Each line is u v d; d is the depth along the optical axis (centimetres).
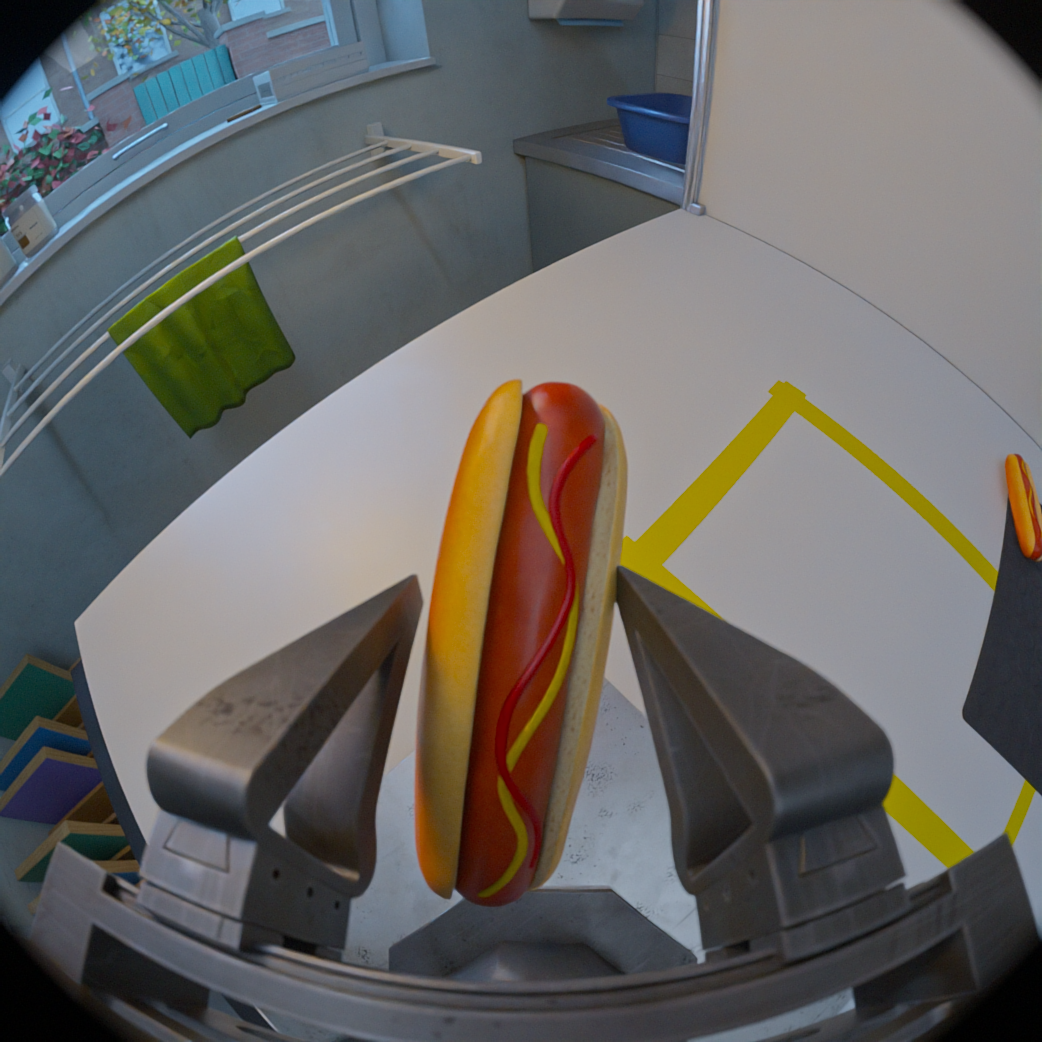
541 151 91.2
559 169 94.2
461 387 47.1
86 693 31.6
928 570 33.6
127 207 48.6
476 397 46.2
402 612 10.5
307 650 7.8
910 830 22.6
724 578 35.3
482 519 10.3
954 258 38.1
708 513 38.2
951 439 41.1
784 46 34.0
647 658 9.7
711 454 41.3
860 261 51.2
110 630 35.0
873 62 27.0
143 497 88.6
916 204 37.8
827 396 44.6
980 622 30.2
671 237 62.2
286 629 35.0
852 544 35.7
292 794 7.6
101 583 89.2
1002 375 41.0
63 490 69.0
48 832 57.8
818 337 49.7
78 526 76.4
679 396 45.0
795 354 48.0
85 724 29.9
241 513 41.1
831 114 37.8
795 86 38.2
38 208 35.9
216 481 103.8
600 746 28.9
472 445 10.9
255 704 6.1
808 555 35.6
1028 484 33.2
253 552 38.8
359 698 9.3
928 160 31.8
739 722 5.5
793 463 40.3
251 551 38.9
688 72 91.1
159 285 63.9
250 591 36.9
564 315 52.3
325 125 64.7
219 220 57.0
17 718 65.5
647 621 9.3
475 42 67.0
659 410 44.2
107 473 77.2
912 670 29.4
